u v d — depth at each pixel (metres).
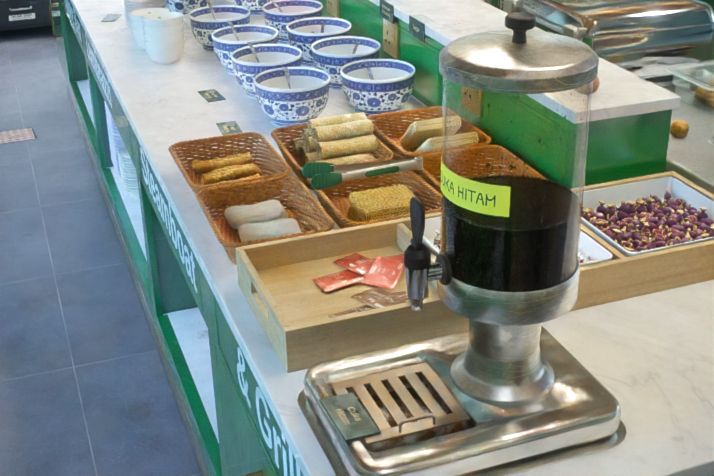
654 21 2.341
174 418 2.693
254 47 2.543
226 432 1.862
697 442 1.257
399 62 2.401
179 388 2.455
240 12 2.918
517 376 1.263
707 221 1.727
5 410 2.733
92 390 2.814
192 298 2.703
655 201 1.808
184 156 2.066
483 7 2.449
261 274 1.614
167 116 2.377
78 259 3.529
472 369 1.283
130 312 3.197
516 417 1.235
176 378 2.479
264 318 1.489
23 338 3.064
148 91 2.549
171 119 2.357
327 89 2.281
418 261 1.180
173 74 2.675
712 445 1.251
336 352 1.423
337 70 2.475
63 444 2.598
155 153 2.165
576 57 1.090
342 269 1.626
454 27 2.284
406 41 2.457
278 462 1.446
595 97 1.832
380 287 1.571
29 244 3.640
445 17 2.366
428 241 1.616
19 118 4.867
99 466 2.517
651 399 1.340
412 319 1.447
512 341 1.242
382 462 1.162
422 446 1.187
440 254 1.211
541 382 1.280
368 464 1.160
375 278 1.582
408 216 1.733
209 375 2.427
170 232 2.128
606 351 1.446
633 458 1.231
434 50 2.309
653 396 1.346
